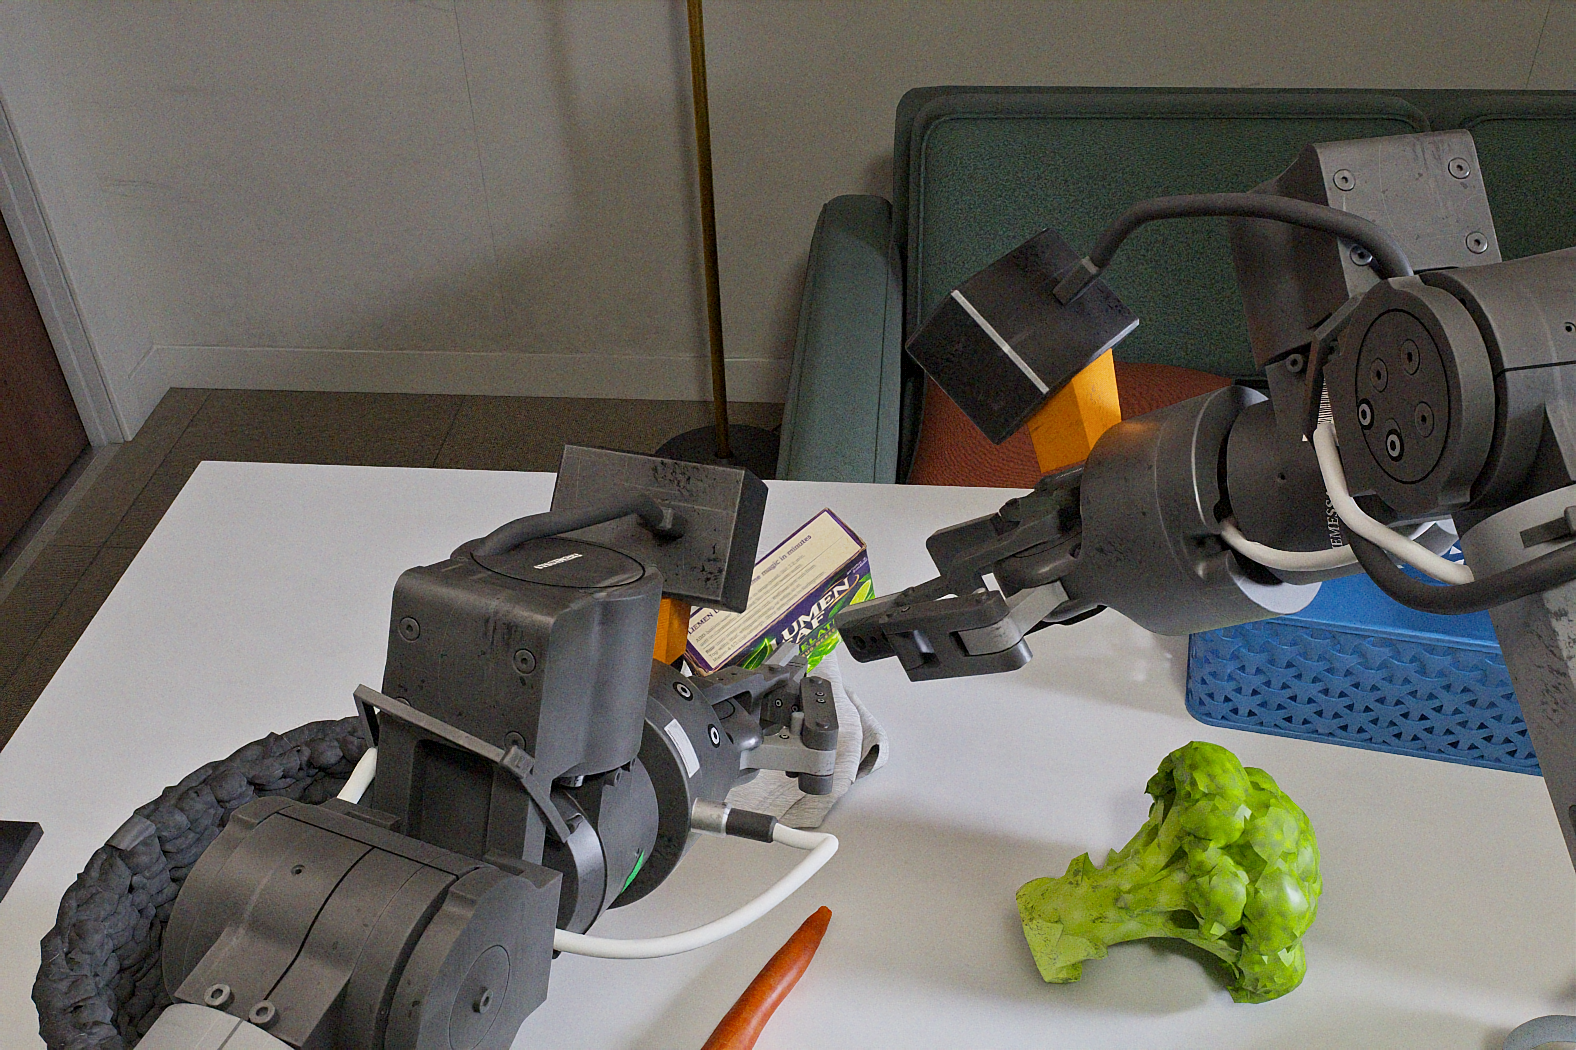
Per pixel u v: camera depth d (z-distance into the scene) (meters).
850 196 2.144
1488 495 0.350
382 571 1.212
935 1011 0.877
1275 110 1.845
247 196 2.643
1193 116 1.855
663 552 0.488
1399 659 0.973
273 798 0.370
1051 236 0.509
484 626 0.373
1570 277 0.348
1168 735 1.046
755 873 0.960
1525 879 0.940
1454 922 0.916
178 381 2.891
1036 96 1.899
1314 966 0.894
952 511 1.255
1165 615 0.476
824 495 1.277
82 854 0.987
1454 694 0.980
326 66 2.480
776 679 0.572
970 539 0.597
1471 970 0.889
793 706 0.571
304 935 0.332
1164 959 0.901
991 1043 0.859
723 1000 0.886
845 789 0.995
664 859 0.467
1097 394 0.493
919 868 0.960
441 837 0.397
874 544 1.223
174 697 1.102
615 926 0.930
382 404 2.837
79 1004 0.676
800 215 2.575
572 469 0.499
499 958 0.353
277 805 0.365
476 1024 0.349
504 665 0.373
